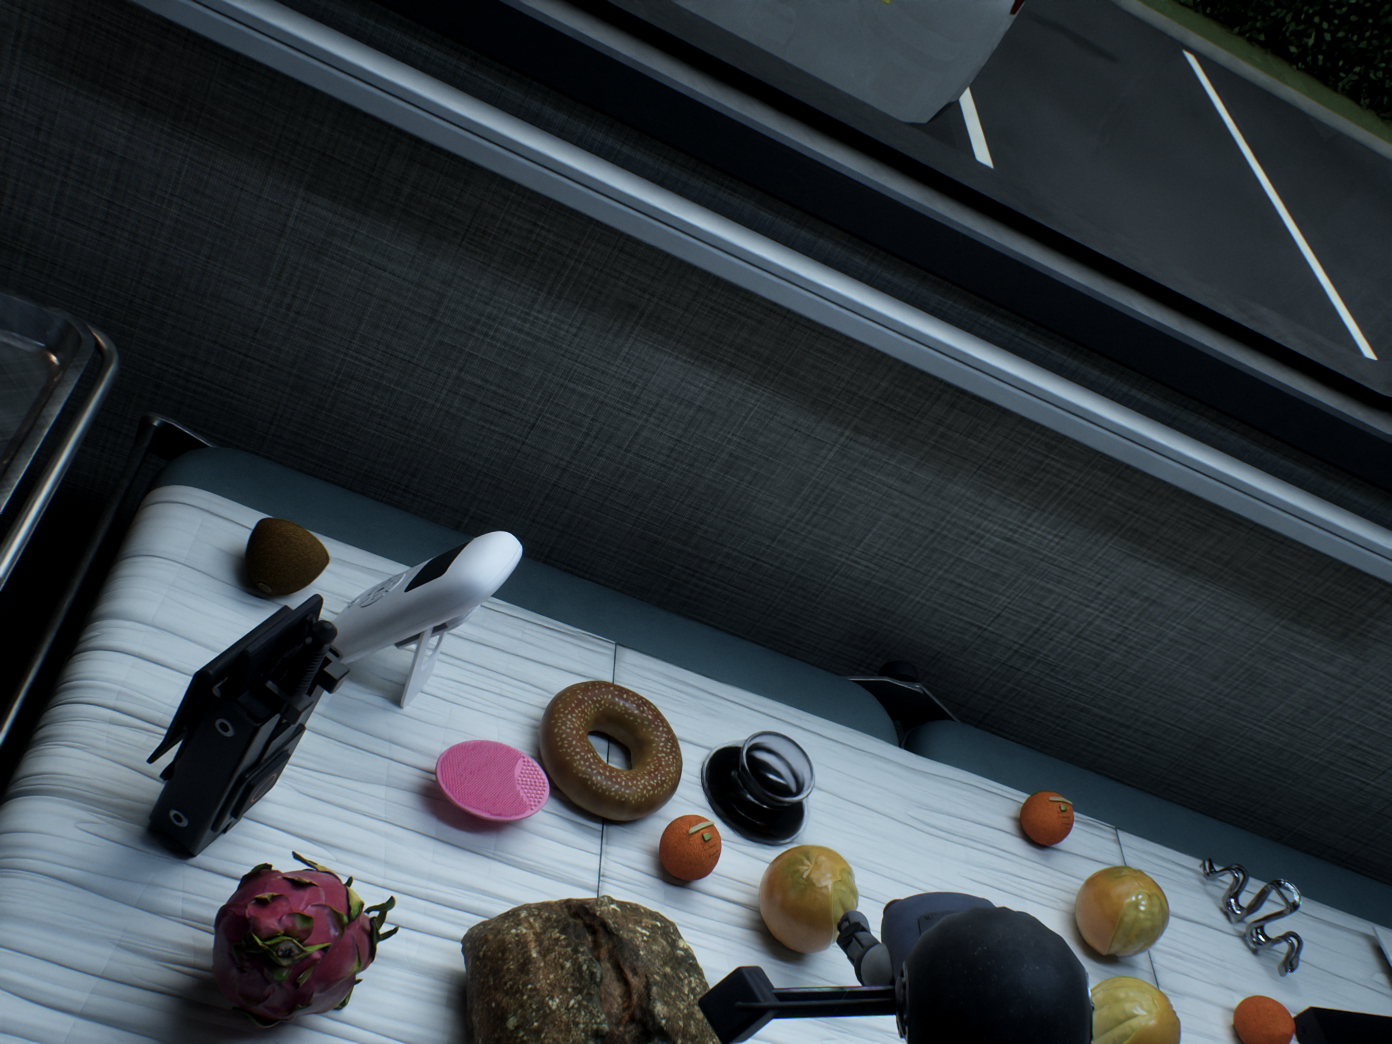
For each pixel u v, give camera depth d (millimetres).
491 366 1076
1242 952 1182
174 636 894
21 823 773
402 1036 787
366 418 1109
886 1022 953
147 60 927
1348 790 1384
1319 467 1131
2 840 766
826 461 1132
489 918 863
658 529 1179
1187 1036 1083
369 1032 780
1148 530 1175
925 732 1204
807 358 1069
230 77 933
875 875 1041
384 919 792
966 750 1198
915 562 1200
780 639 1261
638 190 944
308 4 902
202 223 1002
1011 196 1037
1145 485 1144
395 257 1017
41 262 1024
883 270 1020
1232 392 1074
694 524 1175
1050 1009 536
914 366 1020
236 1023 749
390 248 1013
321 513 1032
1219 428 1107
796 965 950
